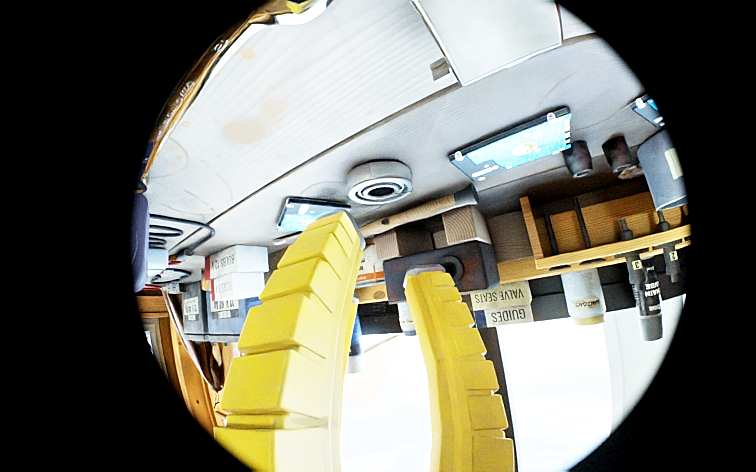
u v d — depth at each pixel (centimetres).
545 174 29.9
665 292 42.9
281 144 16.0
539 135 18.9
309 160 19.1
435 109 15.3
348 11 8.4
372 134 16.9
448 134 18.4
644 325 39.5
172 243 31.0
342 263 8.2
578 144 21.9
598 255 32.7
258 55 9.3
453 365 9.1
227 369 125.0
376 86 12.7
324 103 13.2
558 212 43.3
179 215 23.0
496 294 51.5
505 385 56.6
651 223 34.2
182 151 13.9
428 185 27.7
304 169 19.8
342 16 8.5
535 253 36.7
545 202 44.3
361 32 9.4
